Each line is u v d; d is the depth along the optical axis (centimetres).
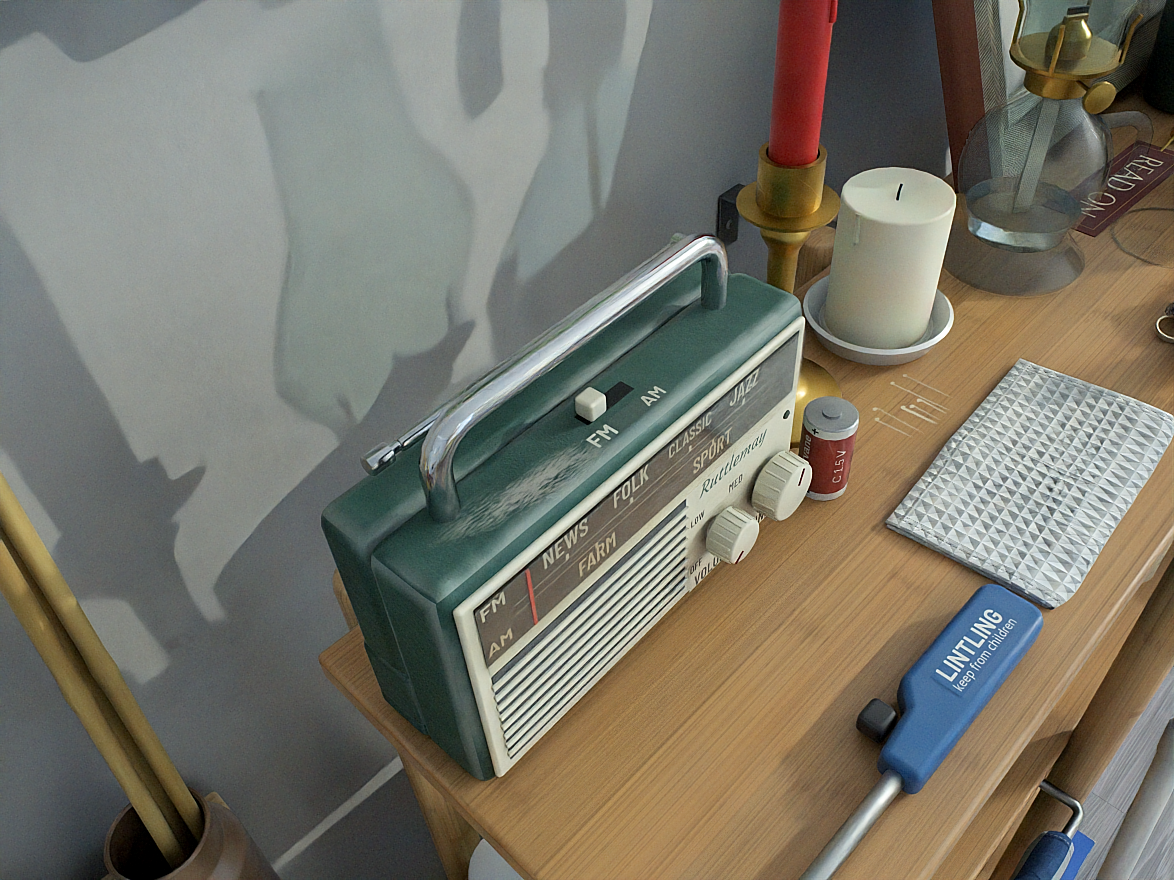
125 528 49.3
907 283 52.7
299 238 48.7
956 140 66.3
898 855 36.3
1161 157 70.0
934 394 54.0
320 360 53.4
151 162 41.6
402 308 55.9
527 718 37.5
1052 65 51.6
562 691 38.9
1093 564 45.1
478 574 31.5
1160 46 73.1
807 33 39.2
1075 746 71.2
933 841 36.6
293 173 46.7
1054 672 41.3
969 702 38.7
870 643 42.9
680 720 40.8
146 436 47.7
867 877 35.8
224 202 44.9
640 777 39.1
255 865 52.7
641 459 35.4
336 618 64.7
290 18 43.0
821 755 39.3
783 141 42.7
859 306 54.5
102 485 47.2
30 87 36.9
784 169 43.1
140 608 52.4
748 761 39.3
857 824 35.9
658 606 42.3
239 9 41.2
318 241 49.6
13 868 54.5
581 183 62.0
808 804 37.9
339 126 47.4
